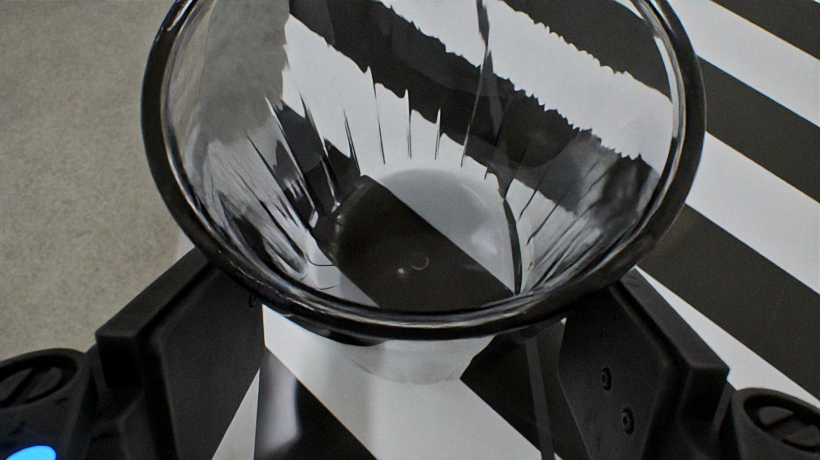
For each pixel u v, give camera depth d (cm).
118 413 5.6
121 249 110.8
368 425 13.2
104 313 104.8
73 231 112.5
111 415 5.6
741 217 15.8
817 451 5.3
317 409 13.3
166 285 6.9
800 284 14.9
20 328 103.3
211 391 7.6
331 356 13.9
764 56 18.7
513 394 13.5
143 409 6.0
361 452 12.9
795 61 18.6
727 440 5.4
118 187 117.3
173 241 111.8
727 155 16.8
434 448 13.0
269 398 13.4
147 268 109.1
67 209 114.8
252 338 9.5
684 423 6.0
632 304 7.5
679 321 6.8
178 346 6.5
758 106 17.7
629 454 6.9
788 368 13.9
